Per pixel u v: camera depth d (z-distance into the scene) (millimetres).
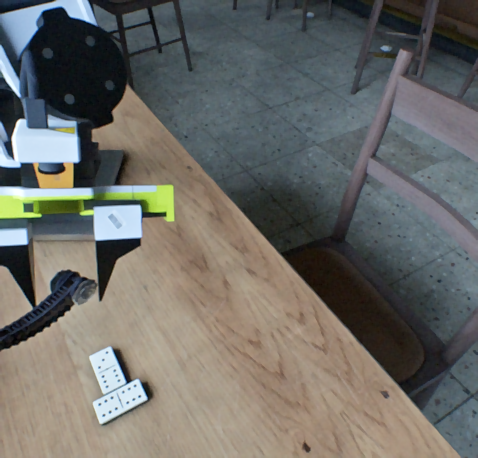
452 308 1369
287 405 415
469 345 711
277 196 1761
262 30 3016
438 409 1144
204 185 652
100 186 355
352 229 1623
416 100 700
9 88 327
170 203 374
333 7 3333
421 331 804
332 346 459
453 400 1161
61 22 256
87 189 330
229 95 2362
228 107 2270
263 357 451
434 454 383
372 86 2420
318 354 453
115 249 359
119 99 282
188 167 684
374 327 794
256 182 1826
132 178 666
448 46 2707
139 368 443
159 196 370
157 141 737
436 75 2508
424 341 789
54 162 263
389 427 400
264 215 1681
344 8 3315
